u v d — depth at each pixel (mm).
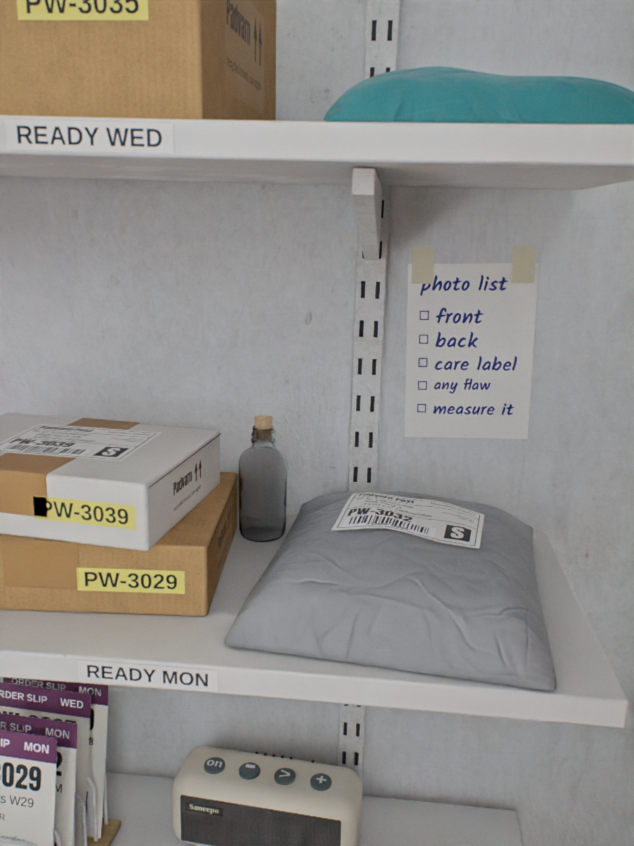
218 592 539
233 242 644
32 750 607
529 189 611
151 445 552
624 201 606
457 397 657
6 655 462
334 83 605
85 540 490
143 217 646
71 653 460
